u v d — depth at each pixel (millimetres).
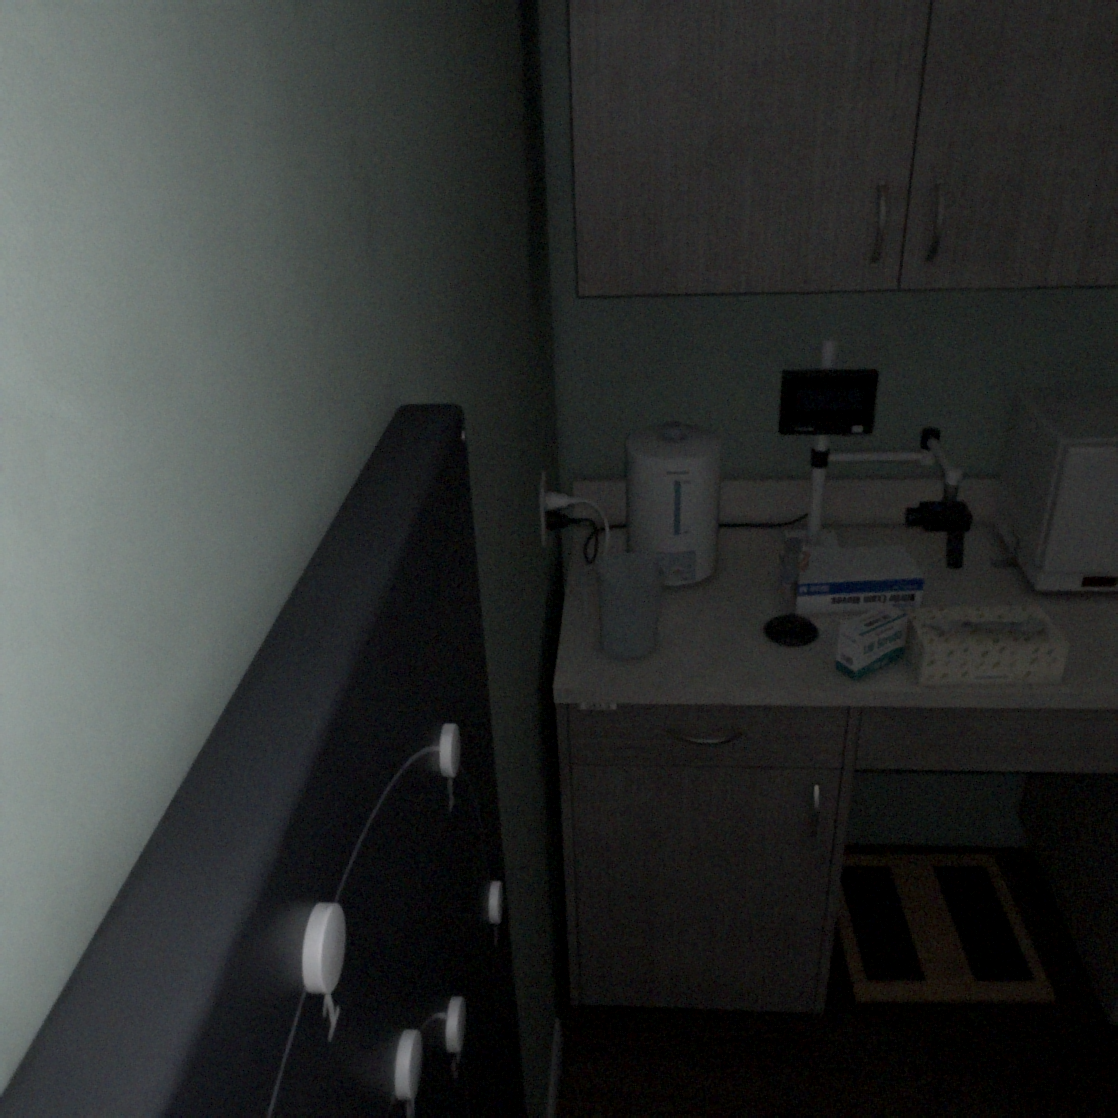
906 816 2548
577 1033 2164
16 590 301
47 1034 304
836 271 1621
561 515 1825
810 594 1843
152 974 321
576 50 1498
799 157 1545
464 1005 714
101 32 348
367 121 680
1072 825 2194
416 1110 597
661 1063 2097
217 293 442
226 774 403
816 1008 2060
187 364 413
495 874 910
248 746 417
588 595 1950
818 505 2031
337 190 614
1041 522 1835
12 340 299
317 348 577
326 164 593
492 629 1234
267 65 500
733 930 1973
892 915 2313
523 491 1545
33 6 309
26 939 306
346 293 632
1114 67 1459
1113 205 1546
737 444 2112
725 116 1526
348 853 460
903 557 1896
